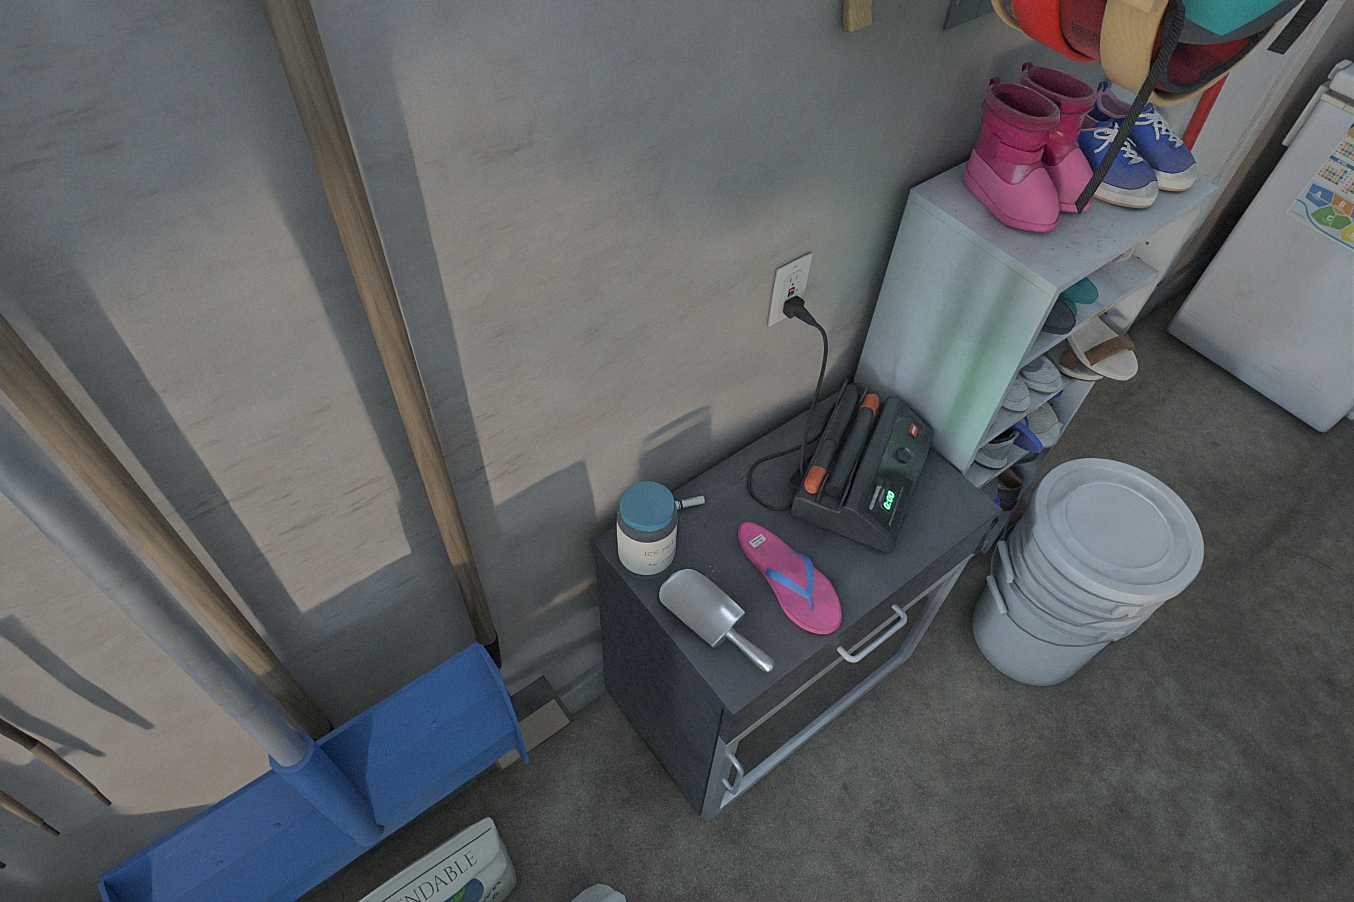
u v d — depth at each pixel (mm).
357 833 1044
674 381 1270
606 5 775
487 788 1774
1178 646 2034
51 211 604
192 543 890
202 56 599
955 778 1824
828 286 1371
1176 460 2385
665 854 1709
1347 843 1773
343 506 997
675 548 1330
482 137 785
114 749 1028
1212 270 2468
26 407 629
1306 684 1987
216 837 925
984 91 1276
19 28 527
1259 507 2296
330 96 610
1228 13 744
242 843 942
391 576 1148
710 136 972
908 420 1464
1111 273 1431
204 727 1110
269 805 949
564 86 804
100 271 652
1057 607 1693
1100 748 1876
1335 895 1711
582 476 1284
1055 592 1678
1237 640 2050
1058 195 1197
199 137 633
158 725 1050
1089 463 1741
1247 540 2229
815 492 1354
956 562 1516
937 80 1181
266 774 943
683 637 1275
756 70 949
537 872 1680
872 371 1562
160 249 669
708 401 1374
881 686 1944
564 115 826
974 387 1371
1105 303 1384
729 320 1253
